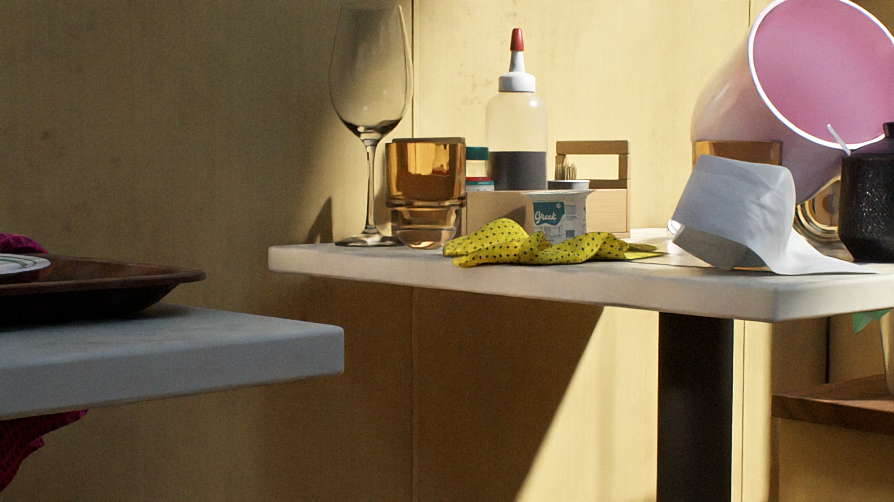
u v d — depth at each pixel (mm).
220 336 663
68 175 1263
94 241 1284
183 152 1341
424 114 1540
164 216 1331
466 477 1609
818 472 1664
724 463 1331
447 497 1591
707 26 1861
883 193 1141
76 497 1284
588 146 1552
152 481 1336
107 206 1290
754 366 1968
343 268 1279
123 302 734
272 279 1416
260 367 671
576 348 1722
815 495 1668
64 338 654
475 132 1592
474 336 1606
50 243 1255
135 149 1307
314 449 1462
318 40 1440
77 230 1272
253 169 1395
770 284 951
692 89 1846
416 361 1547
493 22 1602
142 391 627
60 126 1256
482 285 1145
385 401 1523
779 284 951
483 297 1613
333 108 1457
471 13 1578
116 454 1309
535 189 1458
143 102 1310
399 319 1531
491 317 1623
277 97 1410
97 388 612
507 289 1124
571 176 1521
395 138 1438
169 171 1332
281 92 1413
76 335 665
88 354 609
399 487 1542
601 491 1766
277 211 1416
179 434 1353
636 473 1809
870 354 2035
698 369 1317
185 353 642
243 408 1401
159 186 1325
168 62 1325
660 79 1802
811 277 1009
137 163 1309
